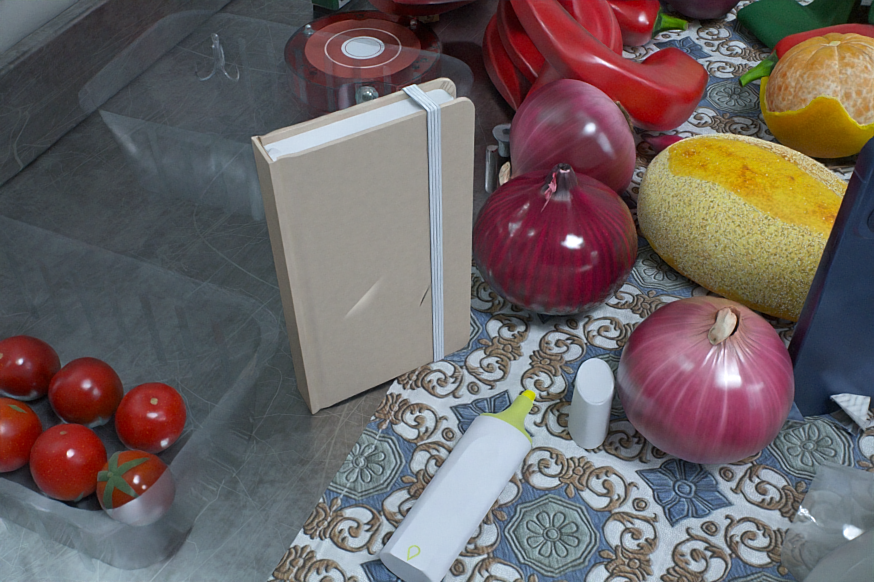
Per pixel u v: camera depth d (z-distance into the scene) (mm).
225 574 375
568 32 516
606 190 454
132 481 369
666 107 525
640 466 408
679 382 371
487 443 396
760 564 375
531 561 377
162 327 469
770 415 372
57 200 539
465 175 378
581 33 517
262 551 382
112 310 478
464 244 405
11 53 535
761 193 451
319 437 421
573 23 522
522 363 450
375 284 394
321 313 390
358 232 370
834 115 514
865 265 364
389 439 419
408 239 386
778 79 536
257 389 441
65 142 578
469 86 620
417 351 438
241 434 423
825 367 404
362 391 437
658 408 377
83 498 400
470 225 399
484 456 392
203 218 528
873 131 519
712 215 455
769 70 590
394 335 422
